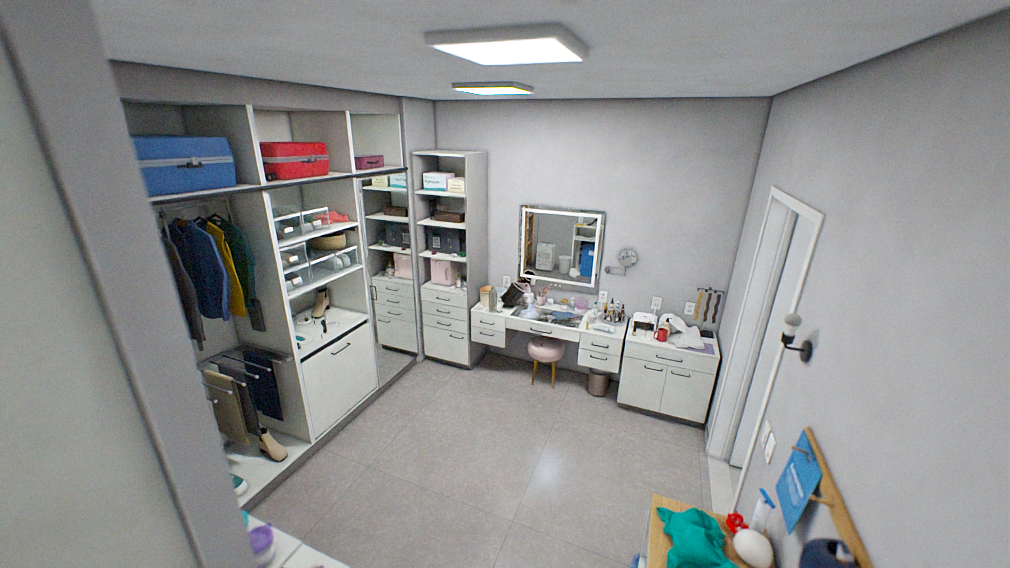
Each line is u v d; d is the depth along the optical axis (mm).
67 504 689
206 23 1091
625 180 3567
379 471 3085
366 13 968
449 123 4019
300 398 3044
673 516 1696
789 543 1524
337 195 3292
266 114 3046
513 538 2598
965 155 931
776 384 1941
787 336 1629
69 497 690
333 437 3411
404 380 4196
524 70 1873
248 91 2309
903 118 1212
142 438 781
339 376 3368
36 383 631
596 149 3575
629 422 3647
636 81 2222
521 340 4536
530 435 3472
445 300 4101
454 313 4158
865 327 1237
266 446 3034
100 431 717
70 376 668
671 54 1422
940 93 1057
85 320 675
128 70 1798
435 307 4227
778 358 1934
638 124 3384
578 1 732
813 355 1577
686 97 3194
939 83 1067
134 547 796
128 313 711
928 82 1116
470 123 3937
